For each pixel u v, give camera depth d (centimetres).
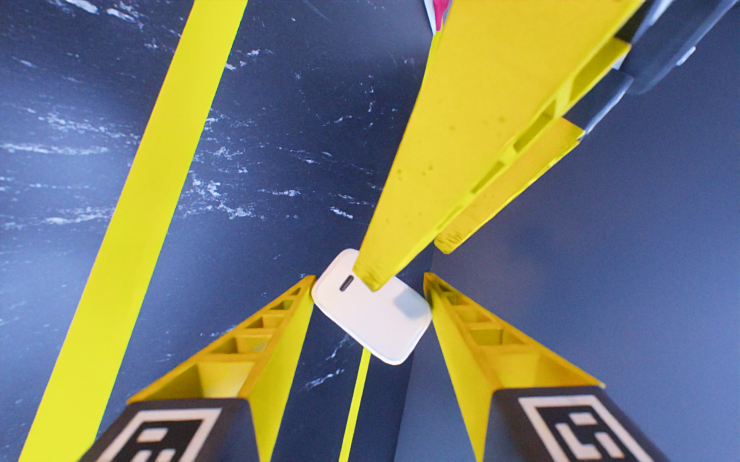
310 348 33.5
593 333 55.9
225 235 22.3
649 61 10.0
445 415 63.7
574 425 5.3
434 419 64.4
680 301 51.6
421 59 51.5
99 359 16.4
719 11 6.9
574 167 64.3
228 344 8.1
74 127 14.4
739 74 55.6
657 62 9.8
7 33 12.3
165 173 18.1
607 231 58.8
